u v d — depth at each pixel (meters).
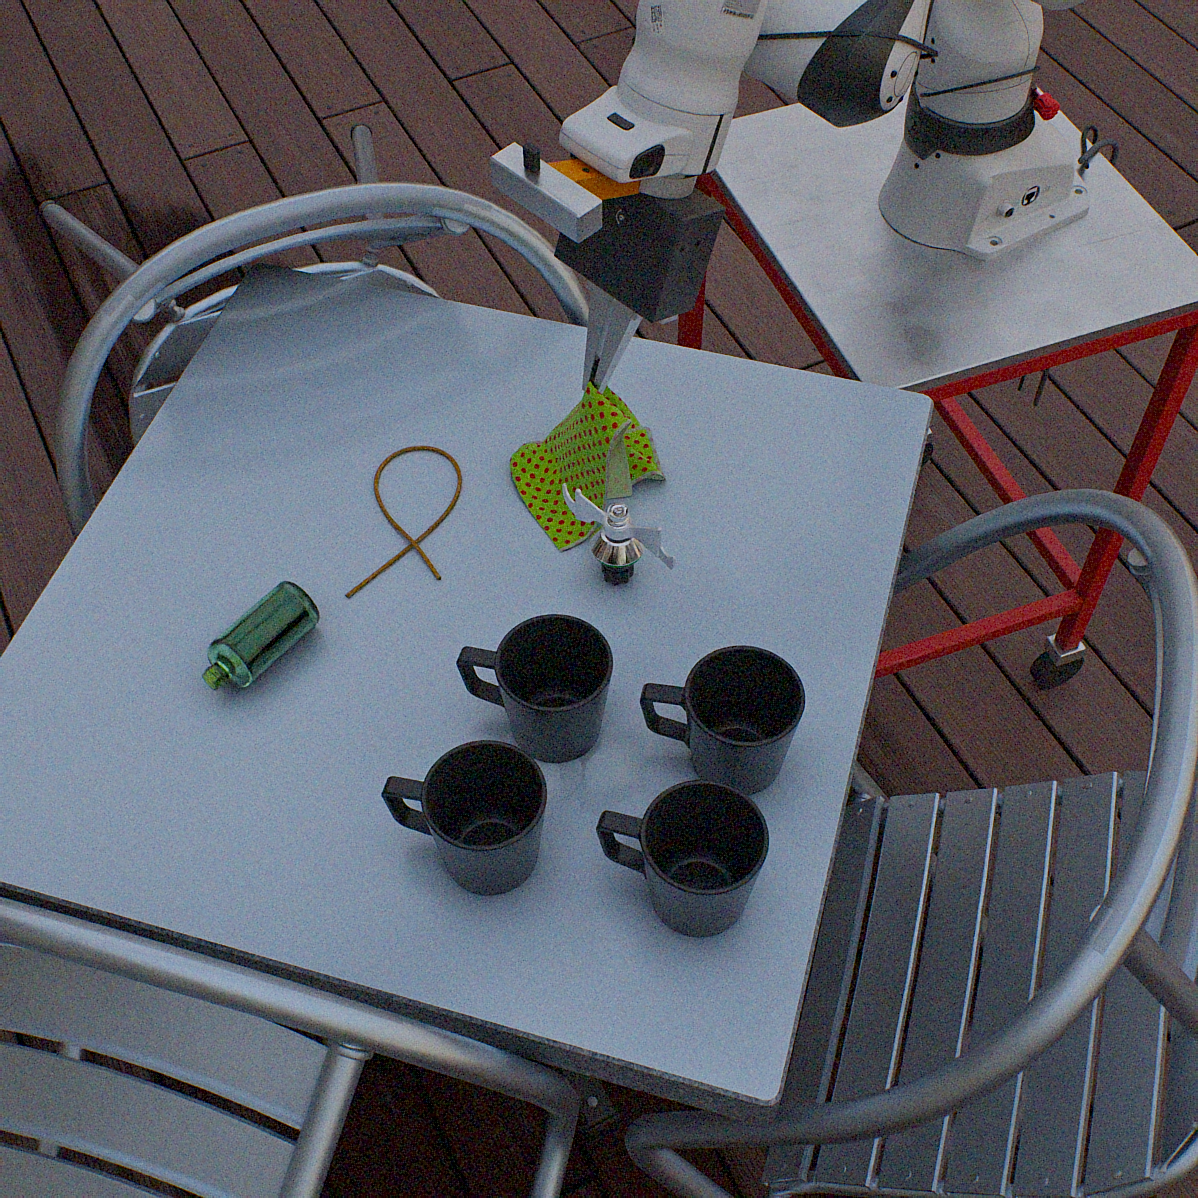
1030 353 1.496
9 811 1.163
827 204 1.626
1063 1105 1.236
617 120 1.076
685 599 1.279
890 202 1.598
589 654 1.170
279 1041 0.987
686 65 1.054
